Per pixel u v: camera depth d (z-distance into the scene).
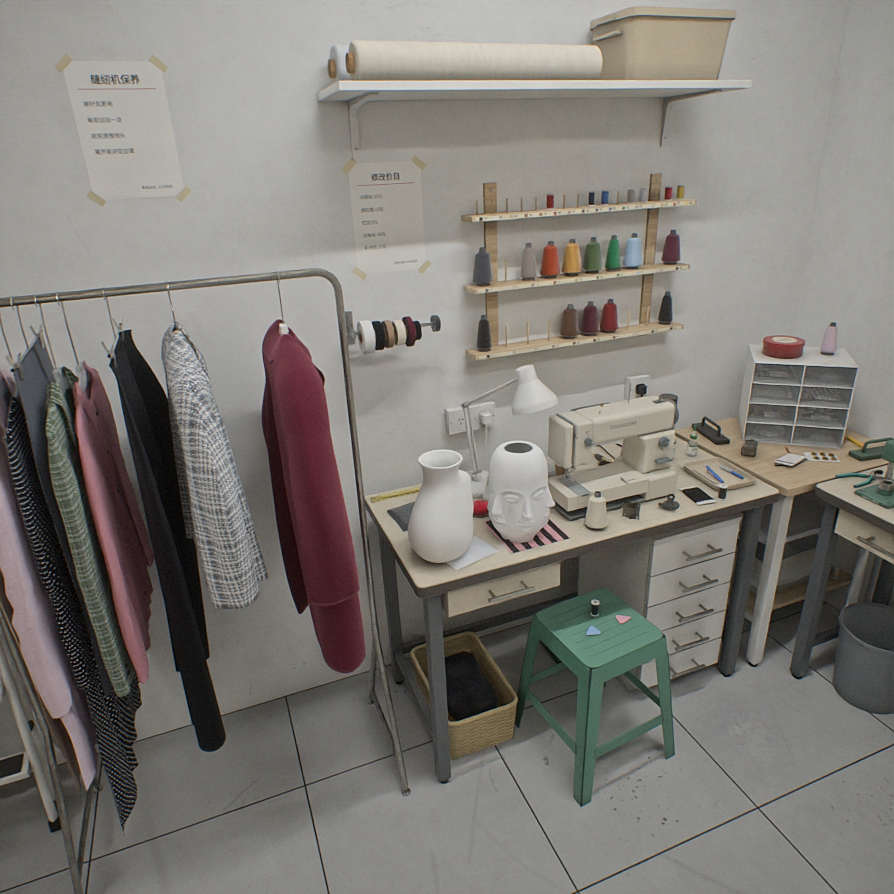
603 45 1.818
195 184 1.659
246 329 1.834
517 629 2.622
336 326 1.925
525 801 1.918
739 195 2.284
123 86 1.531
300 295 1.855
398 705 2.280
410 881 1.718
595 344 2.288
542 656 2.474
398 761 1.947
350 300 1.913
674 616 2.144
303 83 1.666
